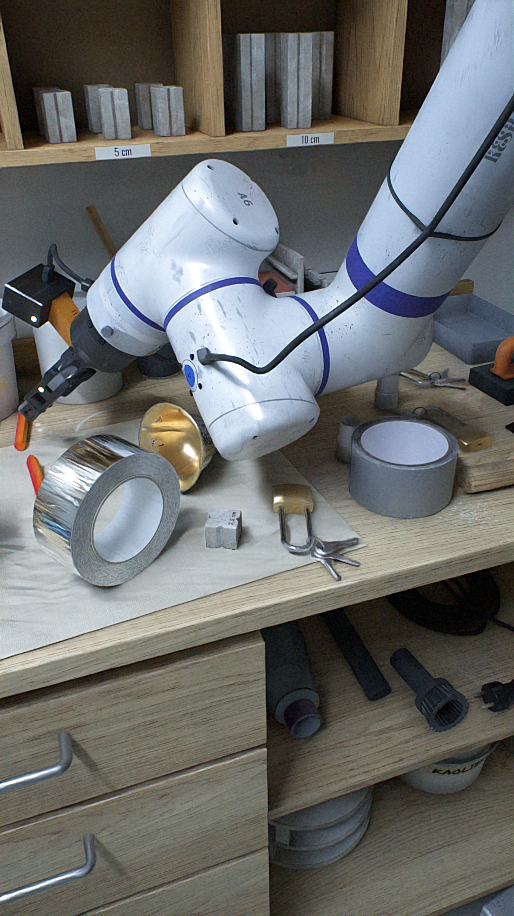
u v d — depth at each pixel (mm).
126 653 582
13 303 747
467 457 810
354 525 704
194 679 638
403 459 788
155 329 695
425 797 1253
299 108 854
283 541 660
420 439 768
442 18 985
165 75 904
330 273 1123
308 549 656
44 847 680
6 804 635
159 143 787
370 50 872
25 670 555
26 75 854
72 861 705
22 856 676
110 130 795
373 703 960
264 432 600
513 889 520
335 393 956
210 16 748
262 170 1009
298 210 1055
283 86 853
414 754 892
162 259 637
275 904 1105
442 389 961
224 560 658
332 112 997
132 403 939
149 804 702
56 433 873
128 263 665
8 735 595
